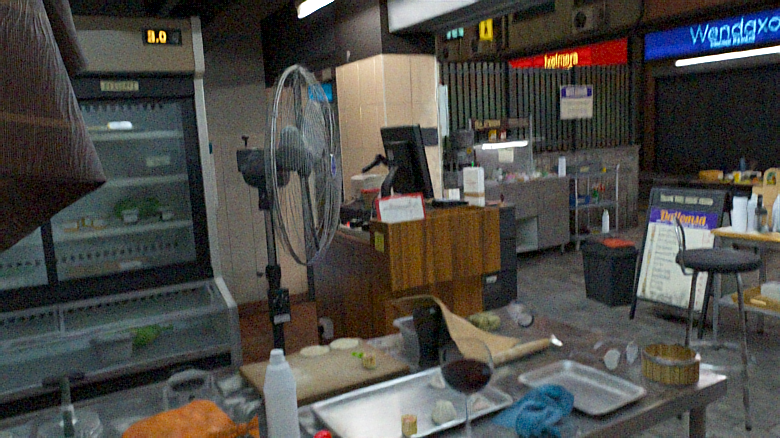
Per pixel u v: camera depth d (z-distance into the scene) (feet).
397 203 8.429
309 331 14.932
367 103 11.376
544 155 23.603
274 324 8.326
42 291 8.047
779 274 17.765
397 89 10.903
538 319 6.426
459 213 8.343
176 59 8.395
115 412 4.684
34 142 1.779
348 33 11.713
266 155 7.094
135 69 8.151
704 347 12.523
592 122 25.317
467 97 22.027
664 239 13.990
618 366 5.088
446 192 11.268
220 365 8.697
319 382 4.908
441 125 11.454
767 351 12.132
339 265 9.344
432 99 11.293
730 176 20.278
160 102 8.624
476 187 11.314
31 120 1.775
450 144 21.866
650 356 4.755
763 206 12.259
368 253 8.407
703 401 4.638
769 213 12.172
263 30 16.094
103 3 14.196
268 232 8.148
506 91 22.895
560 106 24.071
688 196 13.611
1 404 7.390
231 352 8.698
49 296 8.045
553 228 21.444
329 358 5.424
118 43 8.017
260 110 16.303
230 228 16.225
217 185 15.948
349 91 11.978
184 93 8.655
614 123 25.979
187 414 3.854
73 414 4.325
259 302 16.844
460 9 9.022
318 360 5.391
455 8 8.944
